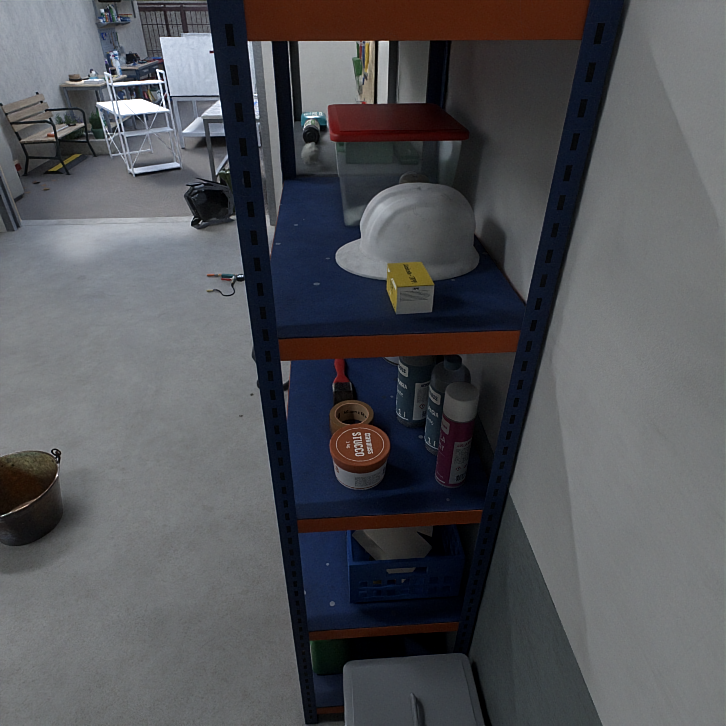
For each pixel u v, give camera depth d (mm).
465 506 1045
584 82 604
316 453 1170
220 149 7832
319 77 4402
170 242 4736
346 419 1264
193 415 2728
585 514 706
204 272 4200
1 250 4583
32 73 6958
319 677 1568
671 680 536
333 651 1493
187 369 3075
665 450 531
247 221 671
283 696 1616
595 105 619
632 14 559
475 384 1215
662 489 539
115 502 2249
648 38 533
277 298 884
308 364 1461
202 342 3323
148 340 3343
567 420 749
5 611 1844
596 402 666
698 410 482
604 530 658
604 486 654
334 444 1079
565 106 719
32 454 2179
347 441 1086
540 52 793
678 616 521
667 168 512
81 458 2469
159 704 1597
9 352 3228
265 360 796
